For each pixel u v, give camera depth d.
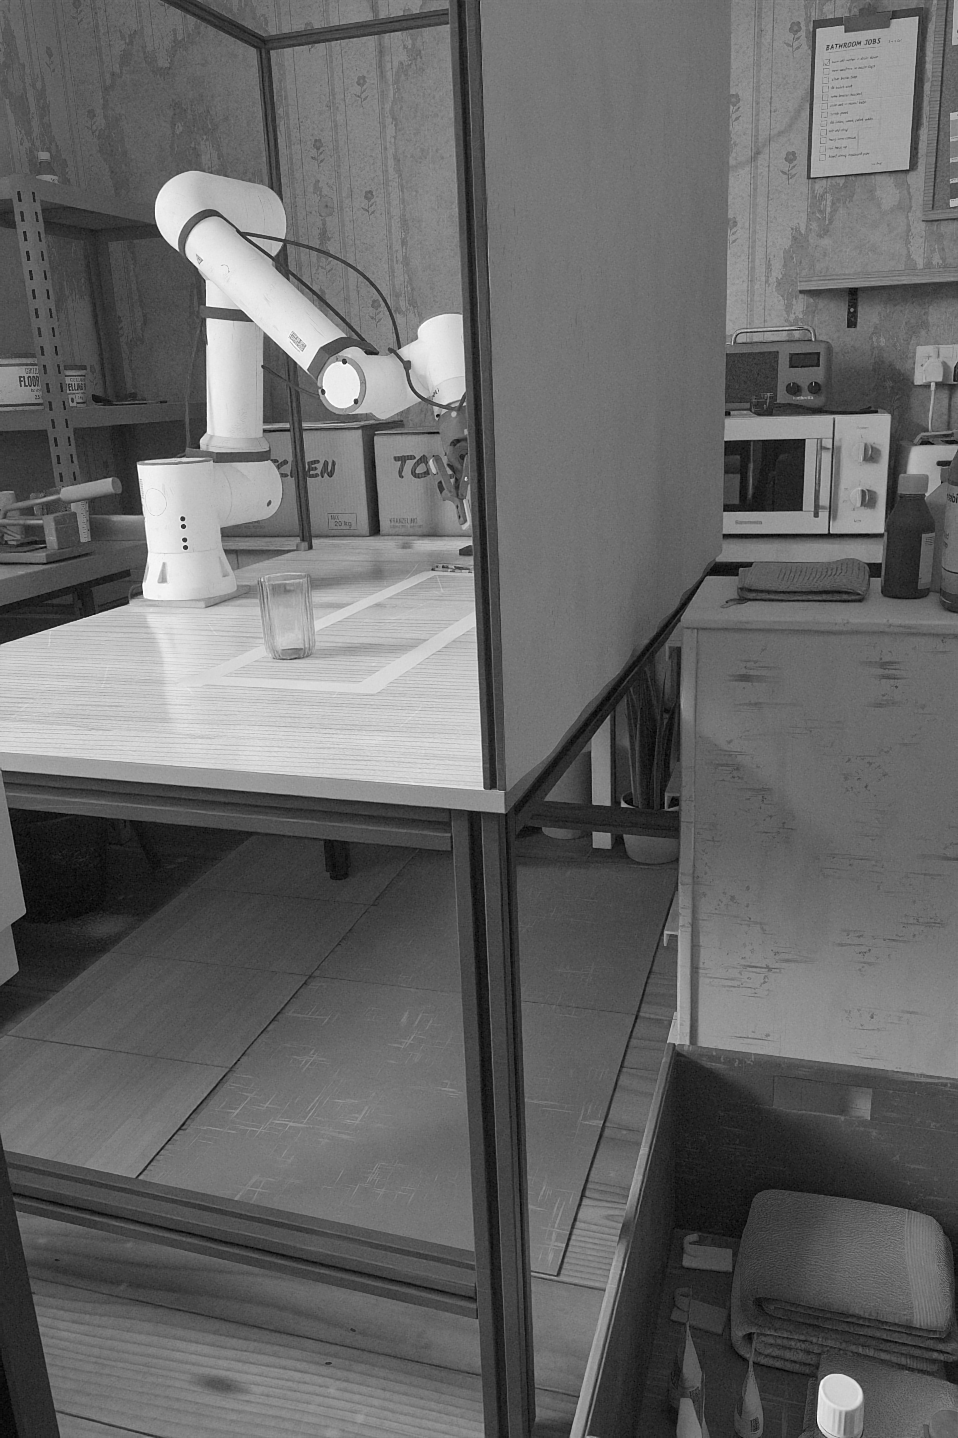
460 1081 1.781
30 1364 0.382
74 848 2.342
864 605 1.279
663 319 1.428
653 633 1.450
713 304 1.849
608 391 1.158
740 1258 1.339
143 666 1.392
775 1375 1.234
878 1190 1.355
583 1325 1.317
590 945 2.192
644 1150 1.196
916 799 1.255
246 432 1.842
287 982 2.100
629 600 1.319
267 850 2.708
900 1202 1.351
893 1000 1.332
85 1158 1.636
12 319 2.836
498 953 0.976
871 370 2.678
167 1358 1.295
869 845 1.286
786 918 1.340
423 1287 1.131
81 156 3.064
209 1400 1.238
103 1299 1.383
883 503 2.384
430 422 3.017
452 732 1.079
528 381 0.892
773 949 1.356
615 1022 1.927
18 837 2.287
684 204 1.508
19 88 2.822
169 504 1.737
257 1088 1.784
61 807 1.085
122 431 3.236
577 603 1.082
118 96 2.996
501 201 0.815
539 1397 1.226
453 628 1.536
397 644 1.455
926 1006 1.323
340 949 2.215
